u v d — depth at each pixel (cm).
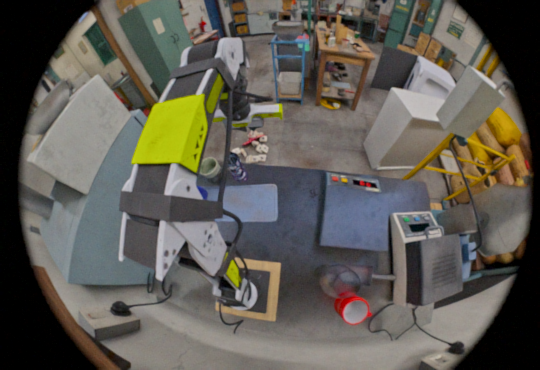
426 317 32.8
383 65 162.3
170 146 12.3
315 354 30.9
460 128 42.2
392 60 151.3
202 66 15.1
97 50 145.8
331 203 48.5
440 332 25.0
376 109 191.5
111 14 64.7
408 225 44.4
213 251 17.9
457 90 34.7
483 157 94.7
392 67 160.8
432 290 26.2
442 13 107.2
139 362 13.0
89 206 27.9
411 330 34.5
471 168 94.1
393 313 37.0
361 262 47.0
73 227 23.4
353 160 158.0
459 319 26.6
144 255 10.1
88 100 22.8
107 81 210.8
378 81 187.7
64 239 21.8
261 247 52.4
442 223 56.5
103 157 32.0
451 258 28.5
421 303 25.7
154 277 47.9
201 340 30.5
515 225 23.8
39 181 50.6
